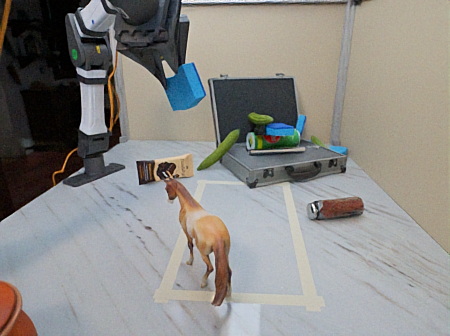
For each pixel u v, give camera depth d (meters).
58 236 0.648
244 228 0.681
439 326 0.429
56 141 4.275
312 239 0.639
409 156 0.741
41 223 0.699
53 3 4.472
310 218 0.709
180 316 0.447
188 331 0.422
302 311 0.456
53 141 4.278
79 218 0.722
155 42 0.427
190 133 1.388
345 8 1.170
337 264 0.561
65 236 0.648
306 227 0.685
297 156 0.999
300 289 0.500
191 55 1.269
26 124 4.166
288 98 1.198
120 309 0.459
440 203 0.618
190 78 0.541
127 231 0.669
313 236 0.650
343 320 0.440
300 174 0.919
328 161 0.974
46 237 0.644
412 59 0.737
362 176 0.979
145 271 0.543
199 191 0.870
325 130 1.341
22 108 4.084
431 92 0.658
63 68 4.800
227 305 0.468
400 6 0.802
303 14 1.187
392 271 0.541
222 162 1.079
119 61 1.273
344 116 1.248
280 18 1.198
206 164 1.018
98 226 0.688
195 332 0.421
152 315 0.449
